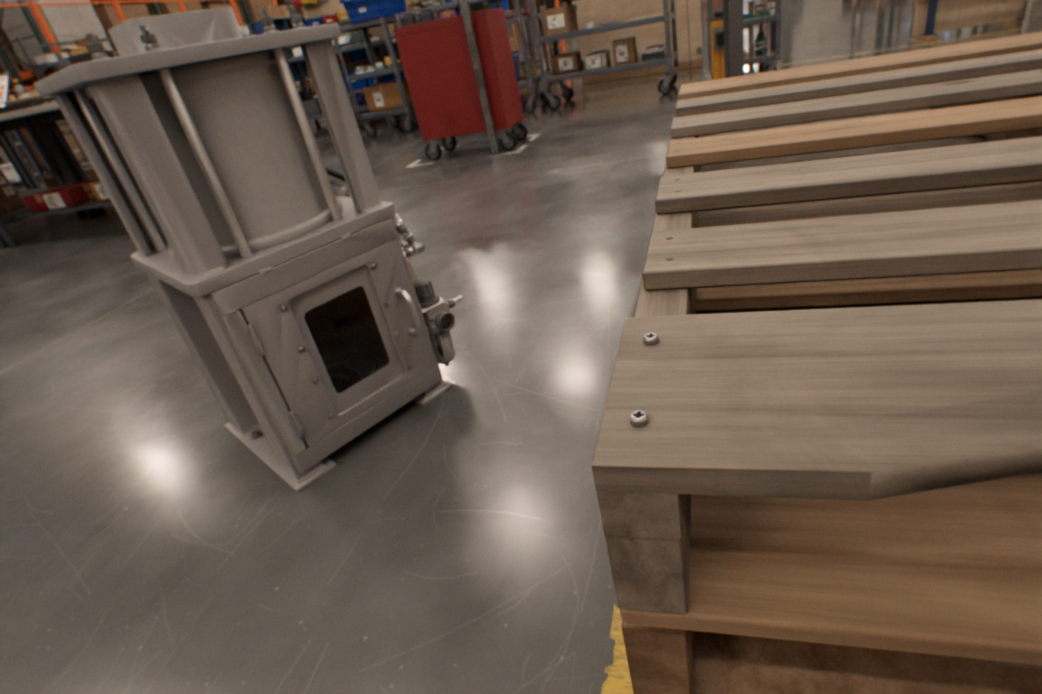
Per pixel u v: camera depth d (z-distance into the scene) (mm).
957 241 392
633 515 272
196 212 986
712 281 426
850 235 430
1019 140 556
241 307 1057
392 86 5818
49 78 962
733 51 2212
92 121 1105
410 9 6217
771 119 842
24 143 8509
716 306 640
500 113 3959
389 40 5490
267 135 1065
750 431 263
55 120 4326
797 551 324
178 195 960
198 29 1024
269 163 1077
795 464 240
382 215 1233
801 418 264
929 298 582
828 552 320
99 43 875
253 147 1051
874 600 292
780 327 335
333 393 1249
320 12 7006
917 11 5422
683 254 452
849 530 330
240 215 1076
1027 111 638
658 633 332
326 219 1194
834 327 325
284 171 1103
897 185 527
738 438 260
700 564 328
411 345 1364
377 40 6525
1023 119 627
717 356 320
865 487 234
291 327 1137
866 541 322
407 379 1376
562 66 5390
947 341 296
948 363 280
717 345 330
